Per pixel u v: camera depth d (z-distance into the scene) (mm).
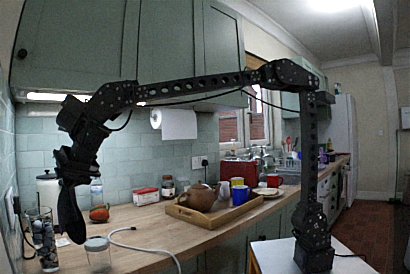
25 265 415
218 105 1261
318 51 3164
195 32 1120
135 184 1172
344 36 2512
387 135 2881
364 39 2501
